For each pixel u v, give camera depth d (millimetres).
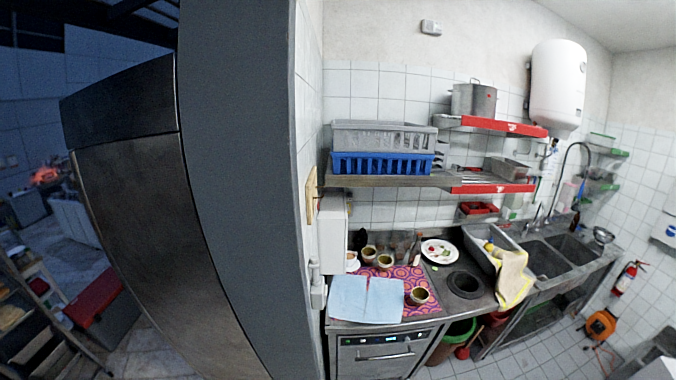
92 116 320
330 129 1105
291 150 323
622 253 778
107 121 330
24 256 565
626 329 592
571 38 810
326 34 928
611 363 548
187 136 306
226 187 340
